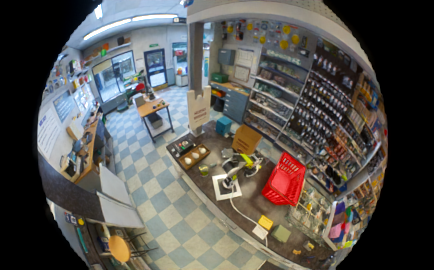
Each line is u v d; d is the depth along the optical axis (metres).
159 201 1.374
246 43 1.717
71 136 0.685
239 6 0.202
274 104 2.052
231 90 2.410
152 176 1.652
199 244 0.995
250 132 1.005
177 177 1.703
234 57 2.178
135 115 2.942
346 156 0.897
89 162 0.749
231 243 1.017
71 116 0.720
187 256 0.839
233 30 1.657
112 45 1.525
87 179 0.673
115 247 0.346
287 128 2.019
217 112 3.174
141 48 2.570
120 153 1.882
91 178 0.735
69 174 0.394
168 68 4.126
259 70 1.824
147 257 0.679
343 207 0.310
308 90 1.358
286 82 1.650
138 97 1.708
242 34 1.547
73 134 0.723
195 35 0.489
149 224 1.083
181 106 3.338
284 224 0.566
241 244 0.997
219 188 0.785
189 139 1.163
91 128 1.206
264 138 2.516
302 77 1.321
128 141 2.152
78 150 0.777
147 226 1.052
